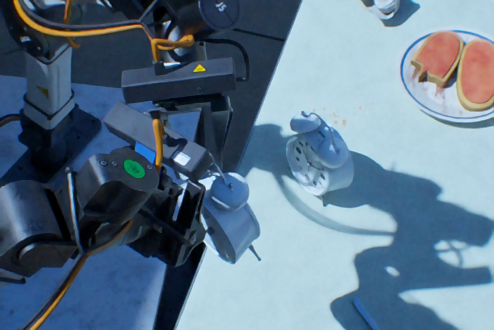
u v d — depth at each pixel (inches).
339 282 65.22
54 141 66.99
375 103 73.00
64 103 65.02
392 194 68.82
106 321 64.73
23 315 64.97
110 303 65.41
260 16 117.14
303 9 77.91
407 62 74.28
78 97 74.46
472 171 69.81
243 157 70.50
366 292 64.83
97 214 42.35
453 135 71.46
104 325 64.57
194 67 47.79
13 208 41.74
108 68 113.04
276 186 69.20
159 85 47.43
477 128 71.78
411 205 68.34
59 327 64.51
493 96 72.03
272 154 70.63
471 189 69.02
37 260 41.99
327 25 77.03
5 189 42.25
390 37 76.36
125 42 115.08
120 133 46.00
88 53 114.22
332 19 77.35
